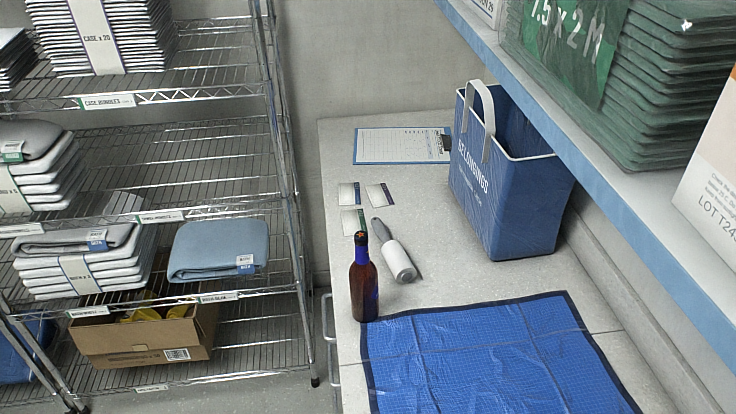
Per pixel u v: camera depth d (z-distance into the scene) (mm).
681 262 444
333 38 1613
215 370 1984
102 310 1491
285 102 1667
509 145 1371
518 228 1119
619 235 1038
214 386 1928
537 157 992
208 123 1673
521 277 1140
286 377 1953
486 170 1117
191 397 1893
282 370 1978
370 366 958
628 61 542
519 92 748
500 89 1273
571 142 610
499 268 1164
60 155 1287
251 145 1820
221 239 1633
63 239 1395
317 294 2292
